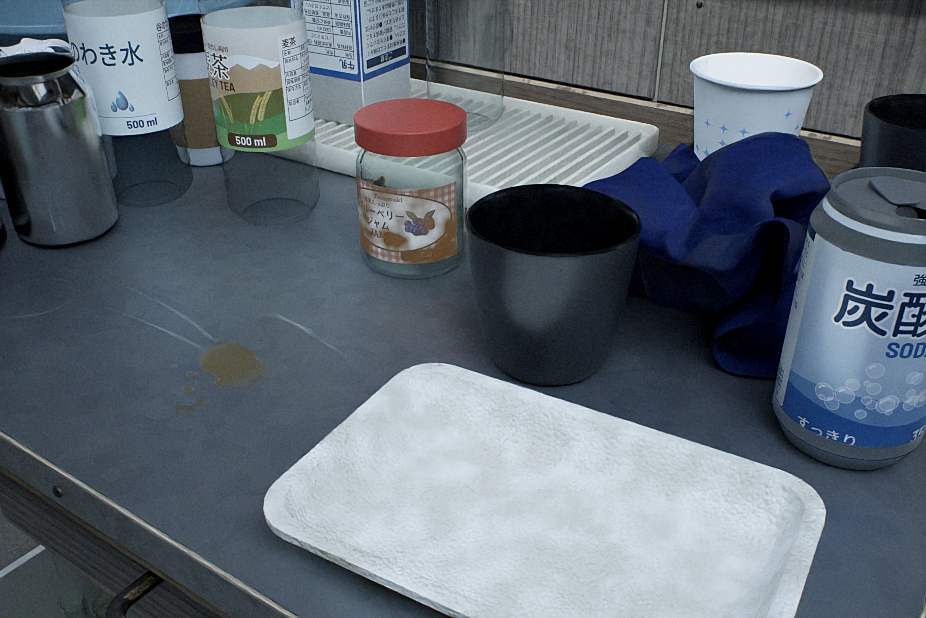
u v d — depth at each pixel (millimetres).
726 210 465
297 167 716
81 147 563
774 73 662
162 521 370
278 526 336
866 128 581
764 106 601
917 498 382
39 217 570
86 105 561
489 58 840
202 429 423
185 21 693
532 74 820
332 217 633
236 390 451
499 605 327
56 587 1092
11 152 549
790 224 426
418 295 535
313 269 564
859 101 669
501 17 814
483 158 689
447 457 400
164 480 392
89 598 1138
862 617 327
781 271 450
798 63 646
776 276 453
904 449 386
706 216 475
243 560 351
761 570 337
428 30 867
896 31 636
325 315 515
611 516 367
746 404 440
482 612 301
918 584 340
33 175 556
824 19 660
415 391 422
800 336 384
